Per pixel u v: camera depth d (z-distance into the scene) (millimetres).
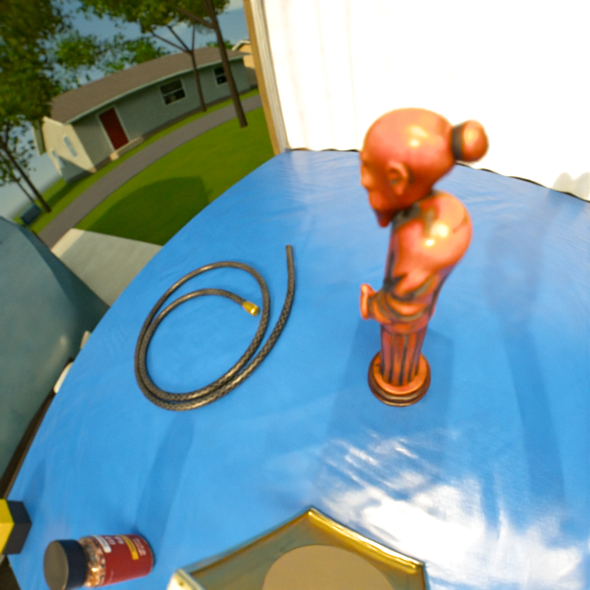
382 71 511
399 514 221
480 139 76
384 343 209
